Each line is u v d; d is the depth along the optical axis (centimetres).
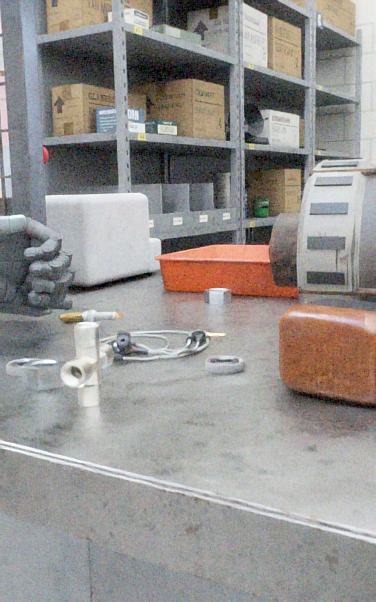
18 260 68.4
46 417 43.7
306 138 413.9
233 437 39.3
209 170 400.9
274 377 51.5
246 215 380.9
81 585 69.7
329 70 506.7
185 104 306.8
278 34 375.4
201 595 61.6
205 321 74.0
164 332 68.3
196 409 44.5
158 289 98.7
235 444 38.2
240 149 337.3
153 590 64.6
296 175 411.5
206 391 48.4
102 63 311.2
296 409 44.0
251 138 345.9
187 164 379.5
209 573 32.7
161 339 65.6
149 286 102.0
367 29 487.8
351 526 28.7
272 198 403.4
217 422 41.9
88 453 37.5
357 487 32.4
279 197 401.0
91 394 45.5
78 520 36.8
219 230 323.5
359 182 54.8
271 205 404.5
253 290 90.1
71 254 67.0
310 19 402.0
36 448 38.4
